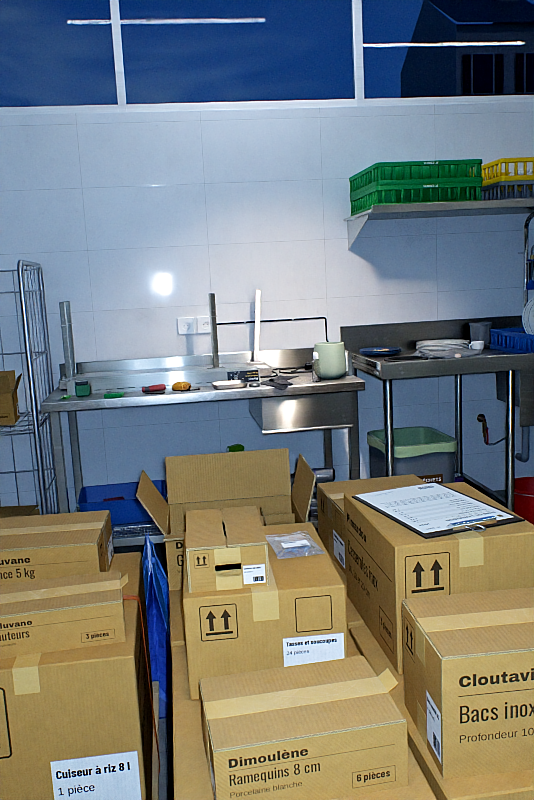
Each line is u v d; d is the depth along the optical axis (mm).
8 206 3662
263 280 3878
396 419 4087
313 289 3919
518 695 1137
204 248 3814
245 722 1133
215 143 3742
